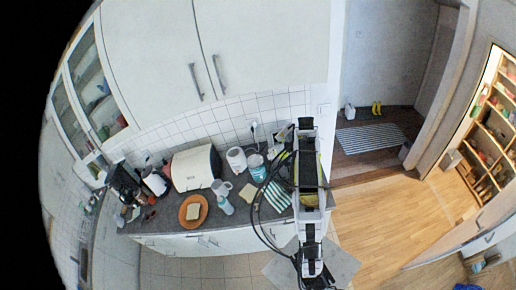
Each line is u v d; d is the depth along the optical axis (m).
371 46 2.154
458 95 1.163
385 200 1.895
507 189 0.650
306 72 0.575
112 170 0.632
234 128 1.058
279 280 0.644
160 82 0.409
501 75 0.968
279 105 1.020
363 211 1.819
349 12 1.681
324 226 0.430
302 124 0.585
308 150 0.493
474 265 1.113
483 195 1.646
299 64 0.544
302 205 0.891
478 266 1.086
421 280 1.257
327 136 1.337
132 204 0.800
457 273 1.199
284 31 0.436
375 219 1.750
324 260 0.704
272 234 1.023
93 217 0.638
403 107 3.238
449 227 1.586
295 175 0.448
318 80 0.611
